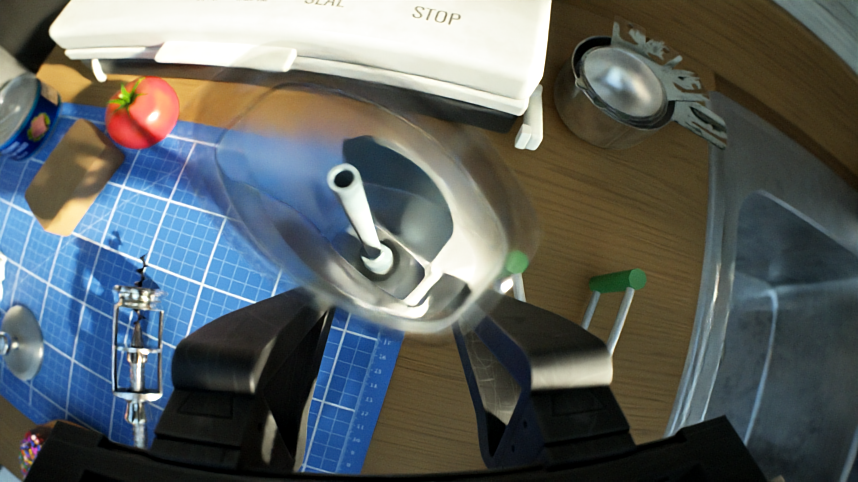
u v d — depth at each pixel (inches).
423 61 7.01
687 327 9.28
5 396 7.47
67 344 8.08
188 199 9.03
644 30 8.43
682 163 10.16
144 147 8.47
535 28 6.82
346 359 8.61
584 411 2.64
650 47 8.35
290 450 3.63
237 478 2.05
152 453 2.06
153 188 9.03
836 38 6.66
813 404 12.31
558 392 2.82
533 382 2.77
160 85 7.94
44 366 7.87
